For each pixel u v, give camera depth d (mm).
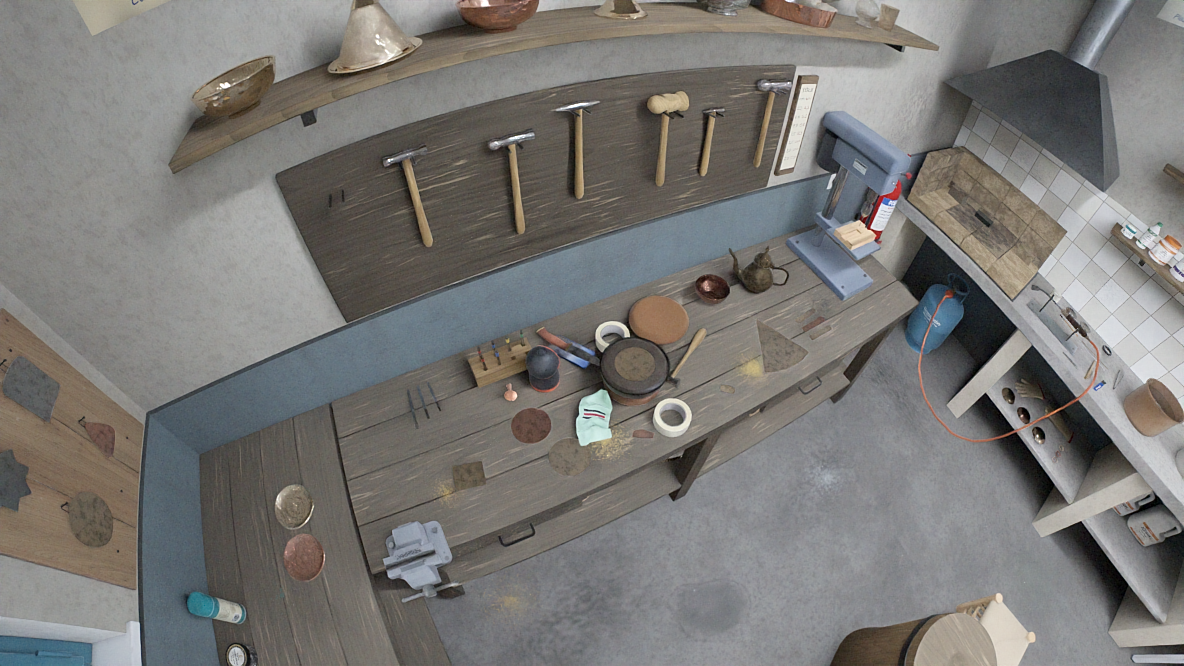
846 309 1670
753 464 2149
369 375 1424
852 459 2129
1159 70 918
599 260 1539
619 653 1614
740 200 1634
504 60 902
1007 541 1702
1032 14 1308
